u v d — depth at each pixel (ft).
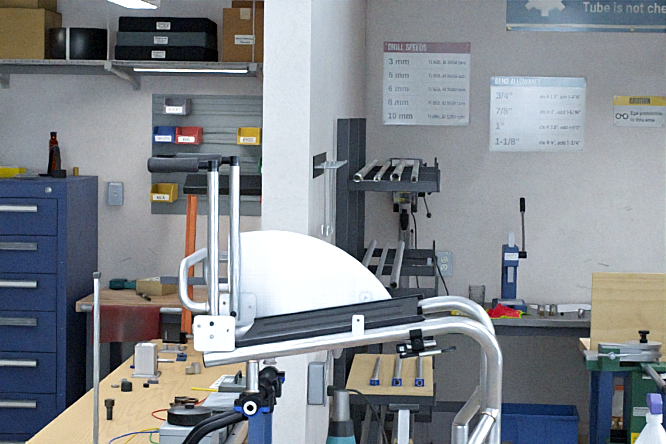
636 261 26.523
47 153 26.929
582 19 26.315
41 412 24.732
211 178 10.528
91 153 26.890
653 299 20.011
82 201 25.632
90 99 26.835
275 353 10.549
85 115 26.856
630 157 26.425
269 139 14.057
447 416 25.250
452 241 26.663
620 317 20.046
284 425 14.204
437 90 26.511
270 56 14.012
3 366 24.720
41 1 25.426
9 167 25.657
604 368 18.783
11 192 24.542
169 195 26.186
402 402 17.880
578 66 26.379
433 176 20.330
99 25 26.752
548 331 24.674
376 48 26.535
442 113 26.530
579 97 26.396
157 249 26.930
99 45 25.040
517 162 26.527
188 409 13.561
